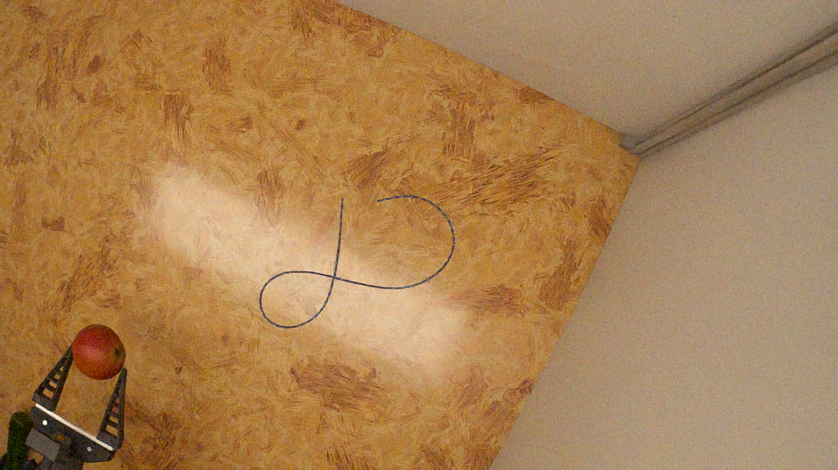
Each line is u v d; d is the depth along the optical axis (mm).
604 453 442
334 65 786
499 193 773
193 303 764
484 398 753
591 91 690
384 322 761
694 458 311
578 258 766
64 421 544
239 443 749
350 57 787
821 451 203
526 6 559
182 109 783
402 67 785
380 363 757
